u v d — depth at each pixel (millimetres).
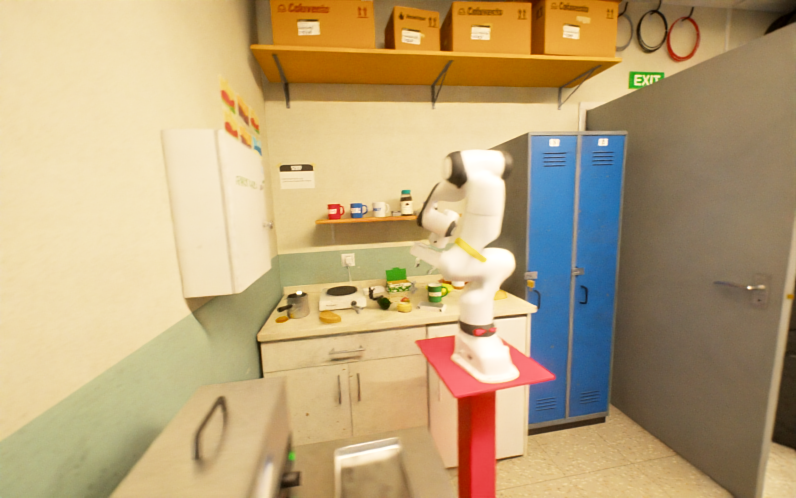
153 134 622
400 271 1763
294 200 1718
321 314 1318
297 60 1402
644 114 1557
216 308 870
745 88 1160
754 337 1176
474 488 967
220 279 701
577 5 1485
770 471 1377
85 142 452
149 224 591
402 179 1801
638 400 1683
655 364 1575
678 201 1420
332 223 1608
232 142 719
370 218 1597
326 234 1771
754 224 1157
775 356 1120
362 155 1746
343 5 1322
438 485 527
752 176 1155
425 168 1814
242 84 1257
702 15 1975
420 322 1287
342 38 1339
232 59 1149
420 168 1809
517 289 1588
